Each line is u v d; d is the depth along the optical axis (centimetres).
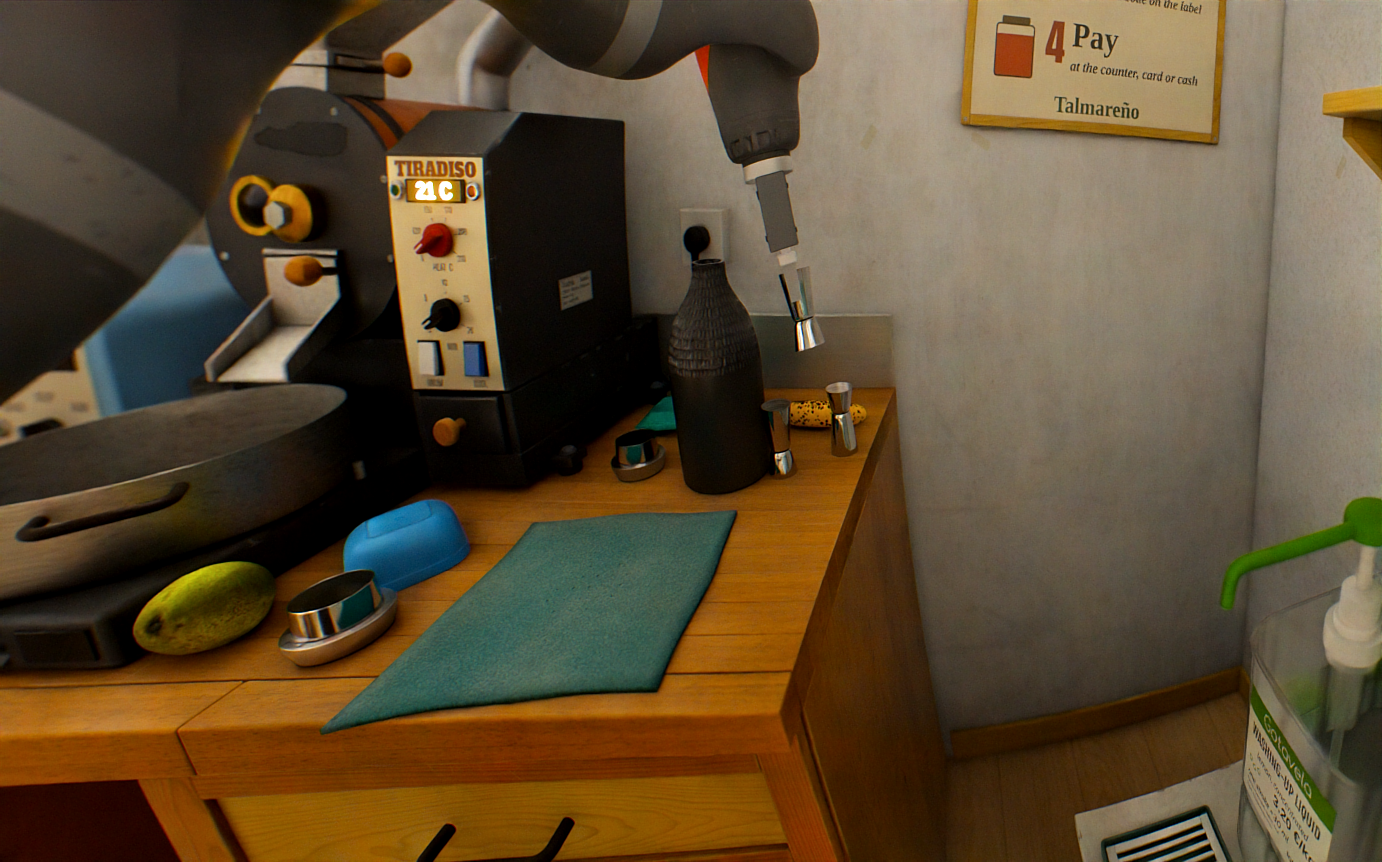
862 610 56.7
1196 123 113.3
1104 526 114.6
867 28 83.7
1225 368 123.7
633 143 65.7
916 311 93.2
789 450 59.2
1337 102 60.2
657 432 58.0
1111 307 110.4
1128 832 56.7
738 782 30.4
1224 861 54.5
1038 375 105.0
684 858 27.5
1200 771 110.9
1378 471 89.1
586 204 50.6
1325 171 105.5
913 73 88.5
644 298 68.8
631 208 66.5
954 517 99.5
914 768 69.6
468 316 33.7
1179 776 109.1
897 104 87.8
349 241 27.4
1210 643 130.9
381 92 30.8
